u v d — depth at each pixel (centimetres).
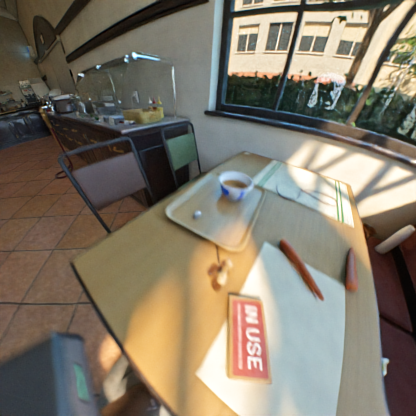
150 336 24.0
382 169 64.3
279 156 96.2
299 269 33.9
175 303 28.5
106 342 69.1
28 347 15.2
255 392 18.7
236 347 22.5
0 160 253.1
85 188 58.9
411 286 54.6
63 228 126.1
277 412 16.8
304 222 48.6
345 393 17.6
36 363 14.1
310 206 55.3
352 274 31.6
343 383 18.6
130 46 116.9
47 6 151.0
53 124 248.8
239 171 76.7
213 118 111.0
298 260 34.7
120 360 61.3
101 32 123.4
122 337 23.5
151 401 40.8
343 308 27.8
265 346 22.6
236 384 19.5
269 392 18.7
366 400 16.6
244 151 103.0
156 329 24.9
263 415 16.6
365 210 79.0
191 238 41.4
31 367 13.7
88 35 139.1
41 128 363.8
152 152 109.5
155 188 130.7
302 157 87.5
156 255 36.6
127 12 97.2
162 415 43.7
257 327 24.8
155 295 29.4
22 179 192.0
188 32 84.1
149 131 100.0
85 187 58.7
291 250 36.6
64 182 187.5
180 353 22.5
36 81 311.5
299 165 91.2
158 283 31.3
